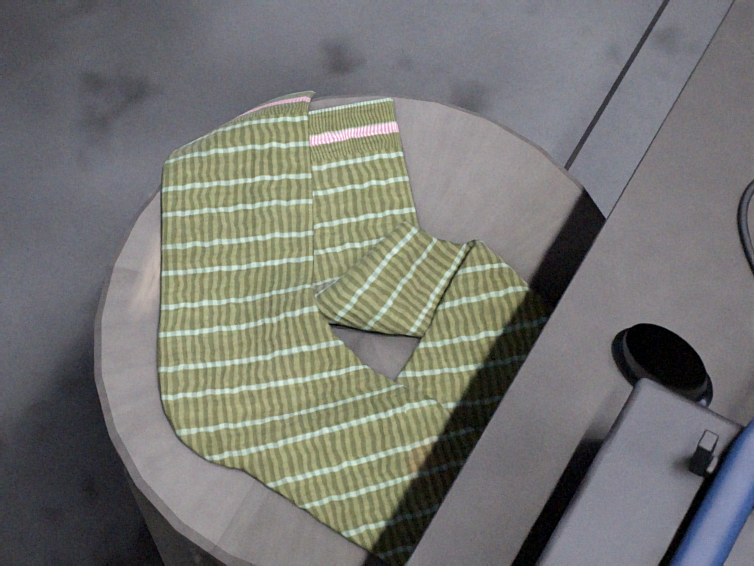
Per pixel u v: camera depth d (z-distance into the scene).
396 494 1.108
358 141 1.204
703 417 0.792
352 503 1.108
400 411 1.119
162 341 1.153
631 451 0.787
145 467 1.125
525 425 0.873
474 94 1.931
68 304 1.852
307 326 1.139
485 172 1.196
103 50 1.966
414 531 1.099
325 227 1.180
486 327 1.136
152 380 1.147
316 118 1.211
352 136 1.205
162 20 1.978
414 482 1.109
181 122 1.929
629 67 1.938
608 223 0.913
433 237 1.156
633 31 1.955
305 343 1.138
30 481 1.780
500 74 1.940
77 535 1.758
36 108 1.941
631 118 1.915
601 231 0.911
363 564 1.097
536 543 0.851
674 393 0.798
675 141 0.929
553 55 1.947
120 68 1.956
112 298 1.170
